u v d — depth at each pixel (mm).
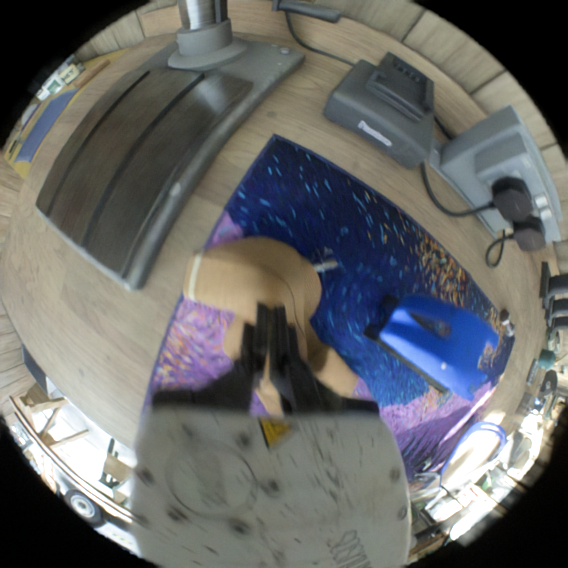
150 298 178
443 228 214
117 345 173
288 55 162
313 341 190
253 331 118
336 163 196
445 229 214
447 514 1455
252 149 186
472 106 139
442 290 213
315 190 193
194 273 165
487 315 229
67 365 161
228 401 74
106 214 137
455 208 217
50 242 156
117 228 139
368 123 164
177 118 142
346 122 178
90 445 919
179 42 105
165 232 167
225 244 166
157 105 138
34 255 150
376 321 201
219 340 184
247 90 154
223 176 184
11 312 136
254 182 186
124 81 128
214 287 154
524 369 278
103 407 168
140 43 148
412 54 124
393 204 203
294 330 123
